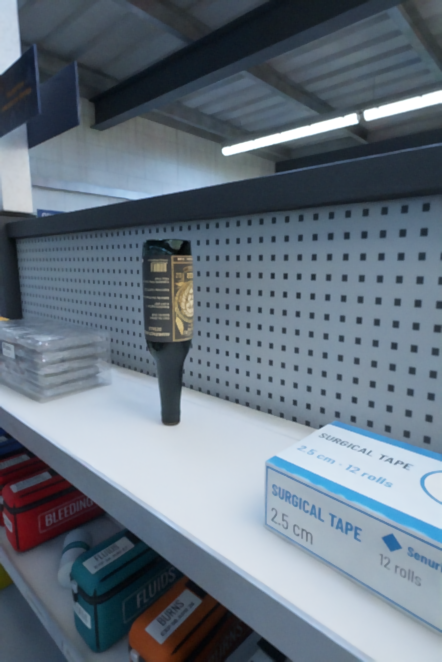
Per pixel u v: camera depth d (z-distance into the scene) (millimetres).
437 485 262
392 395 411
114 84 3427
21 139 1015
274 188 453
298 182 431
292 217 465
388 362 409
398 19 2337
